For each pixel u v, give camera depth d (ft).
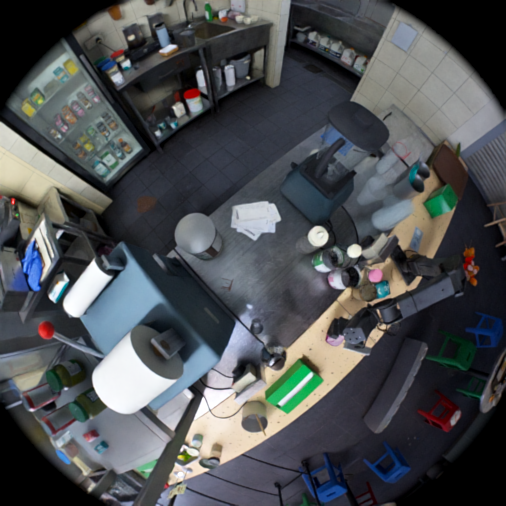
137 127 5.445
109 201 5.478
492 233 5.636
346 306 2.483
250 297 2.431
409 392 4.743
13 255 2.072
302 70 6.580
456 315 5.114
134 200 5.599
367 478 4.090
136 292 1.188
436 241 2.626
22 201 2.689
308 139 2.759
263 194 2.616
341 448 4.474
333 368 2.362
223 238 2.529
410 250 2.558
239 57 5.155
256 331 2.159
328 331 2.303
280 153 5.835
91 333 1.138
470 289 5.250
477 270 5.095
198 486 4.140
